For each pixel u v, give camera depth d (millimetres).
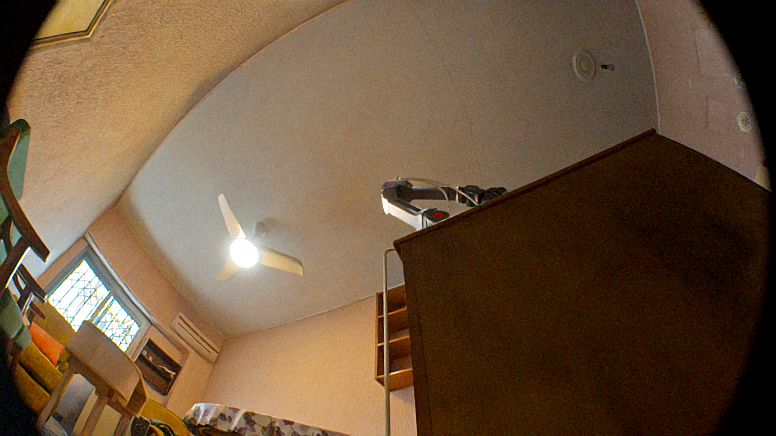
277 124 2032
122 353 731
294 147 2140
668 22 844
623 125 1851
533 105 1896
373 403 1834
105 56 446
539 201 471
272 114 1986
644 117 1749
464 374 288
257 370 2673
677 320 156
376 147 2150
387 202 868
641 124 1800
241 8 879
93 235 1896
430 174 2263
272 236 2582
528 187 516
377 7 1545
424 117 2017
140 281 2463
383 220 2488
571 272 315
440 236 541
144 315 2489
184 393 2365
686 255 192
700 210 206
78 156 777
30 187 469
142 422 1098
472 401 252
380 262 2726
